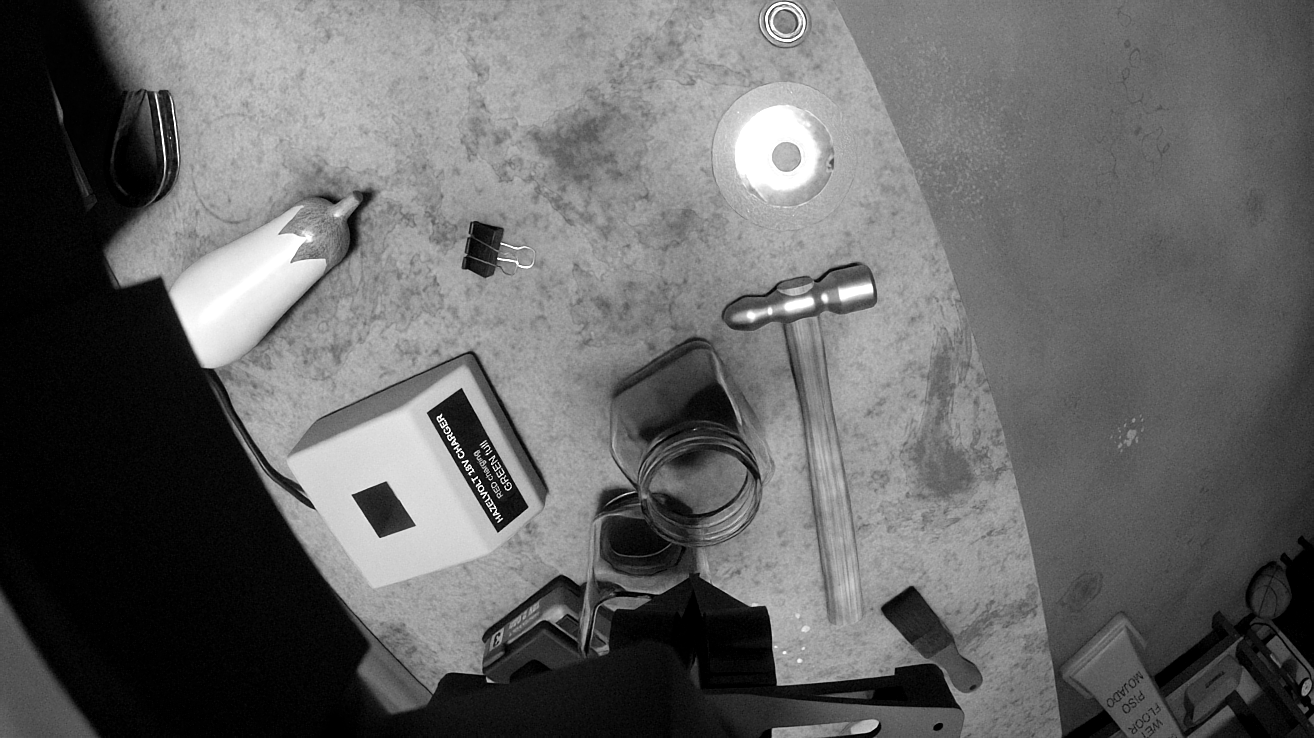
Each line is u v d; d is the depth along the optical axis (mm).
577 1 409
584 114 435
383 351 484
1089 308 1466
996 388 1525
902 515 552
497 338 484
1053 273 1432
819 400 487
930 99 1294
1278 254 1435
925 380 510
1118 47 1246
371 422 432
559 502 532
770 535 551
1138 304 1468
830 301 458
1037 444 1588
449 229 457
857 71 430
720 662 190
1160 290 1458
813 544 557
